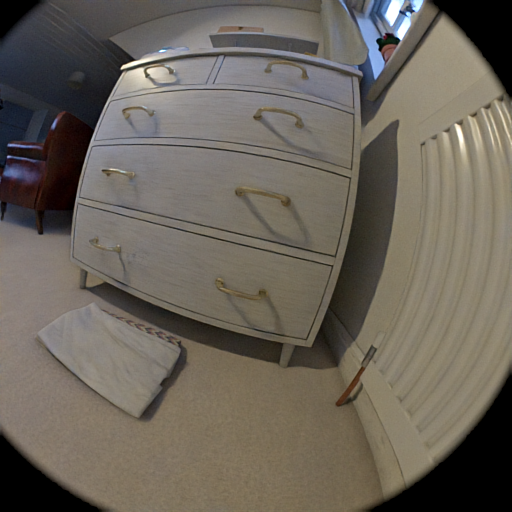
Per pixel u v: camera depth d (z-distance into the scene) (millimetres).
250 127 377
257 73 365
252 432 206
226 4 720
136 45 877
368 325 383
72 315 306
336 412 245
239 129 381
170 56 387
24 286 340
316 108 349
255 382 349
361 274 508
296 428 214
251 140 378
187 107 398
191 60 391
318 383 351
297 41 541
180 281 418
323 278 367
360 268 524
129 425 160
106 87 2173
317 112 350
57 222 1279
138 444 130
